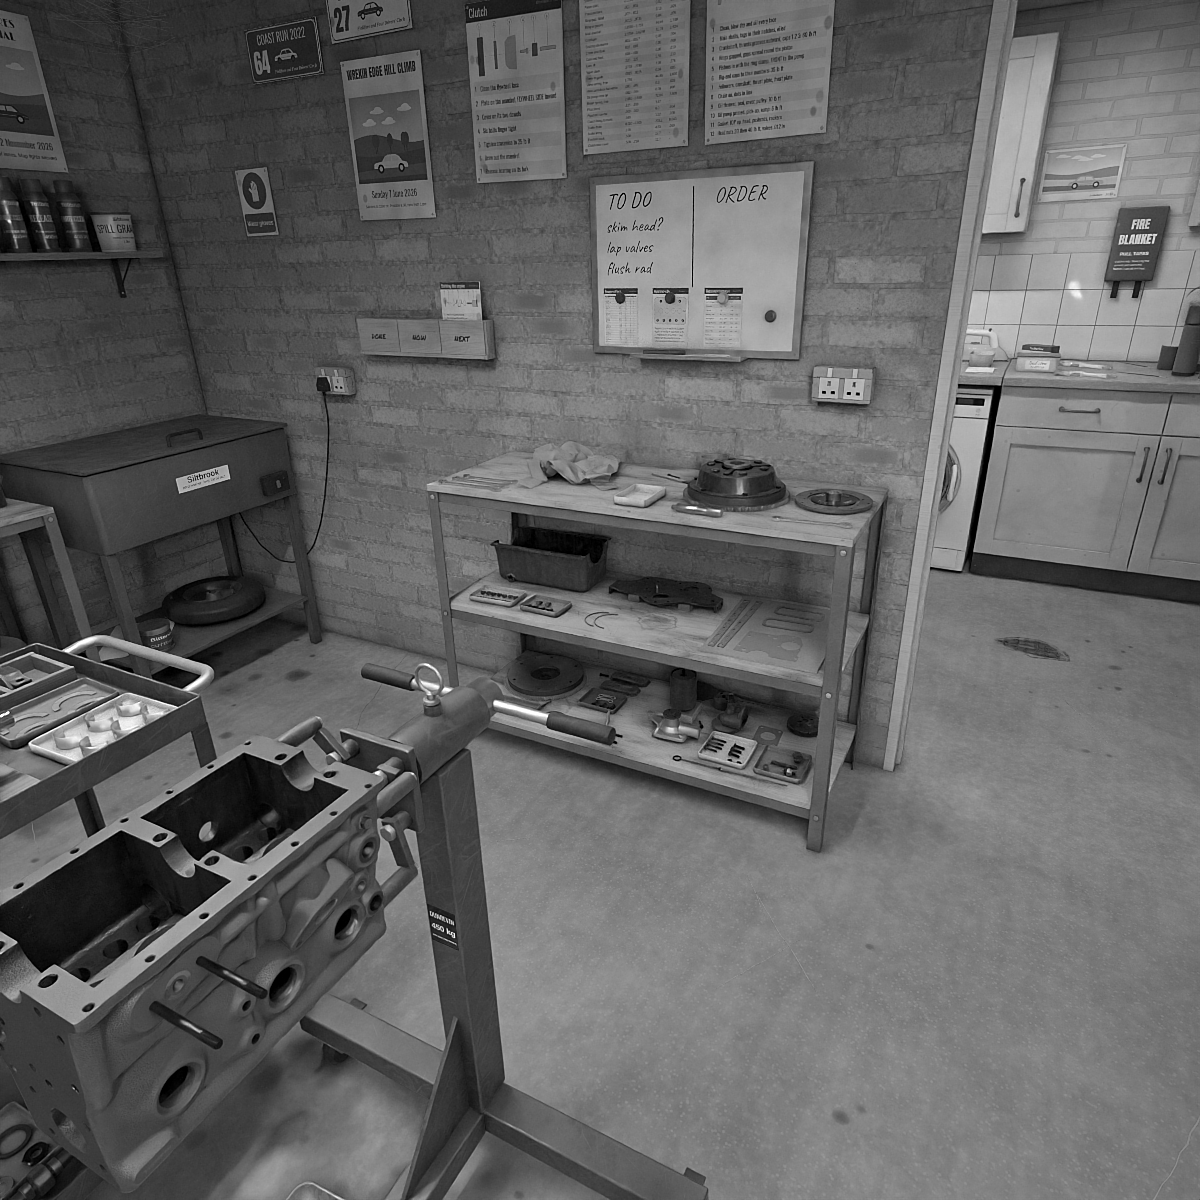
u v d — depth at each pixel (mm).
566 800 2326
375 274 2624
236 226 2823
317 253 2703
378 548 3085
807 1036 1618
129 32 2729
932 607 3472
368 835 855
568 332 2377
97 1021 596
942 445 2050
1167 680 2858
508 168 2271
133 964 629
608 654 2752
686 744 2323
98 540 2454
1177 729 2577
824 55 1823
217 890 729
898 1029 1627
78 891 754
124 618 2560
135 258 2779
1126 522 3396
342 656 3200
